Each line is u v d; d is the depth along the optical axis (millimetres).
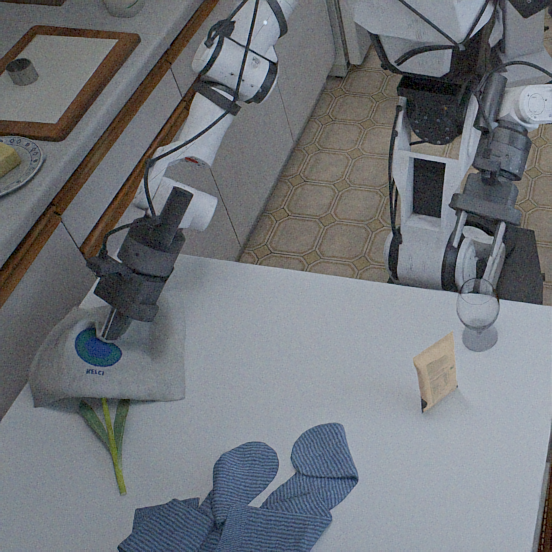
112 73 1706
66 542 1168
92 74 1693
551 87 1323
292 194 2743
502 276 2306
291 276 1516
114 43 1770
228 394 1341
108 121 1656
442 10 1350
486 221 2214
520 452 1283
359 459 1268
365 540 1181
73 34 1790
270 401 1334
